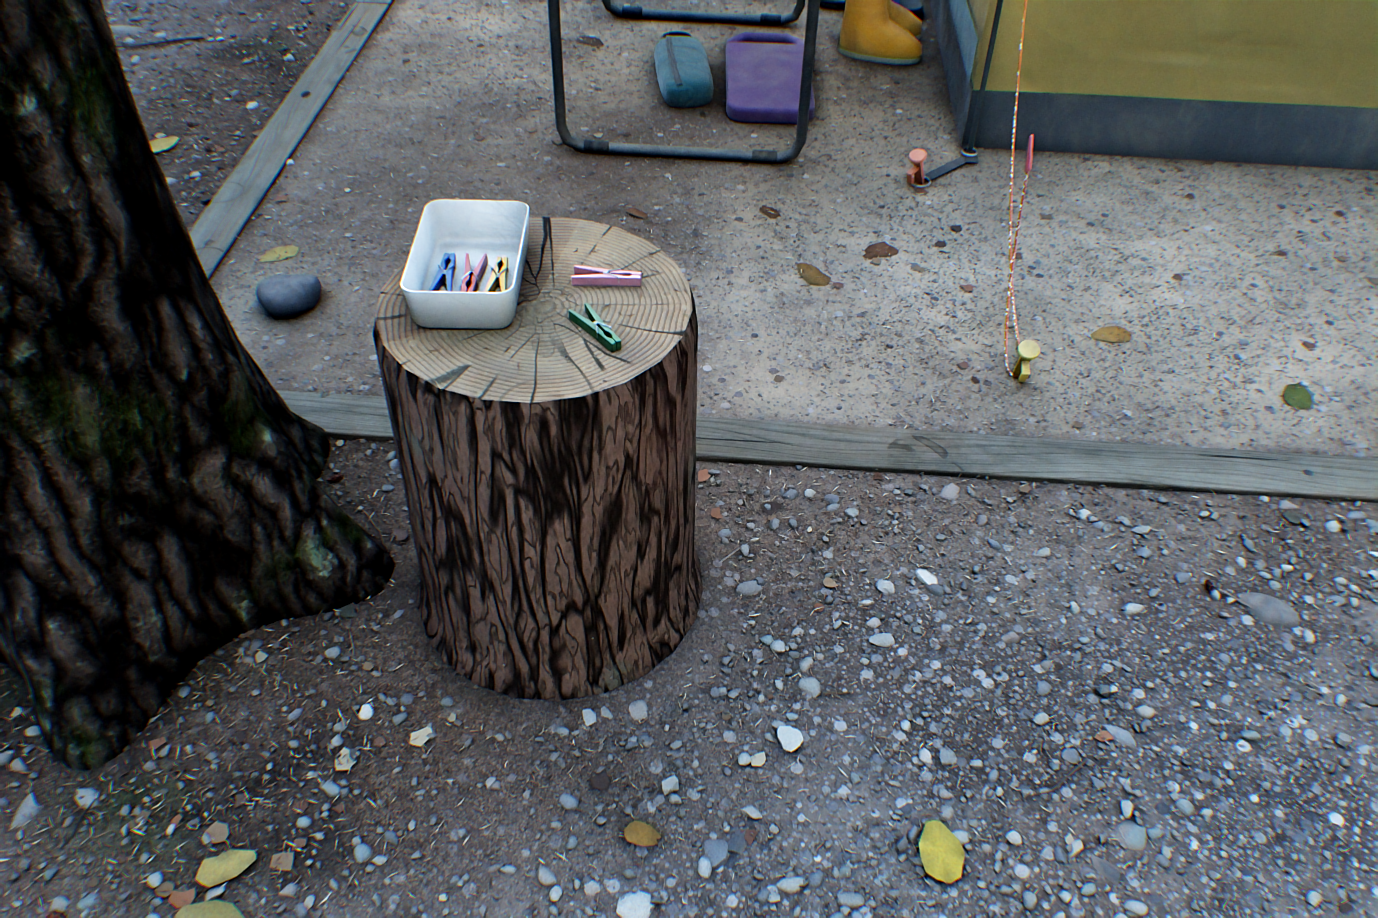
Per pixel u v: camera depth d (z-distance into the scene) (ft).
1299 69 7.327
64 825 3.957
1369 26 7.144
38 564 3.804
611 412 3.552
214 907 3.755
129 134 3.467
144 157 3.559
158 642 4.267
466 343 3.643
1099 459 5.468
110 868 3.853
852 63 8.634
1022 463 5.429
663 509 4.041
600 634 4.239
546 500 3.706
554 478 3.649
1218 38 7.226
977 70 7.356
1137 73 7.366
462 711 4.353
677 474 4.040
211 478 4.152
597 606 4.125
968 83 7.644
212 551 4.319
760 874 3.912
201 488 4.145
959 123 7.854
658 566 4.219
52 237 3.340
